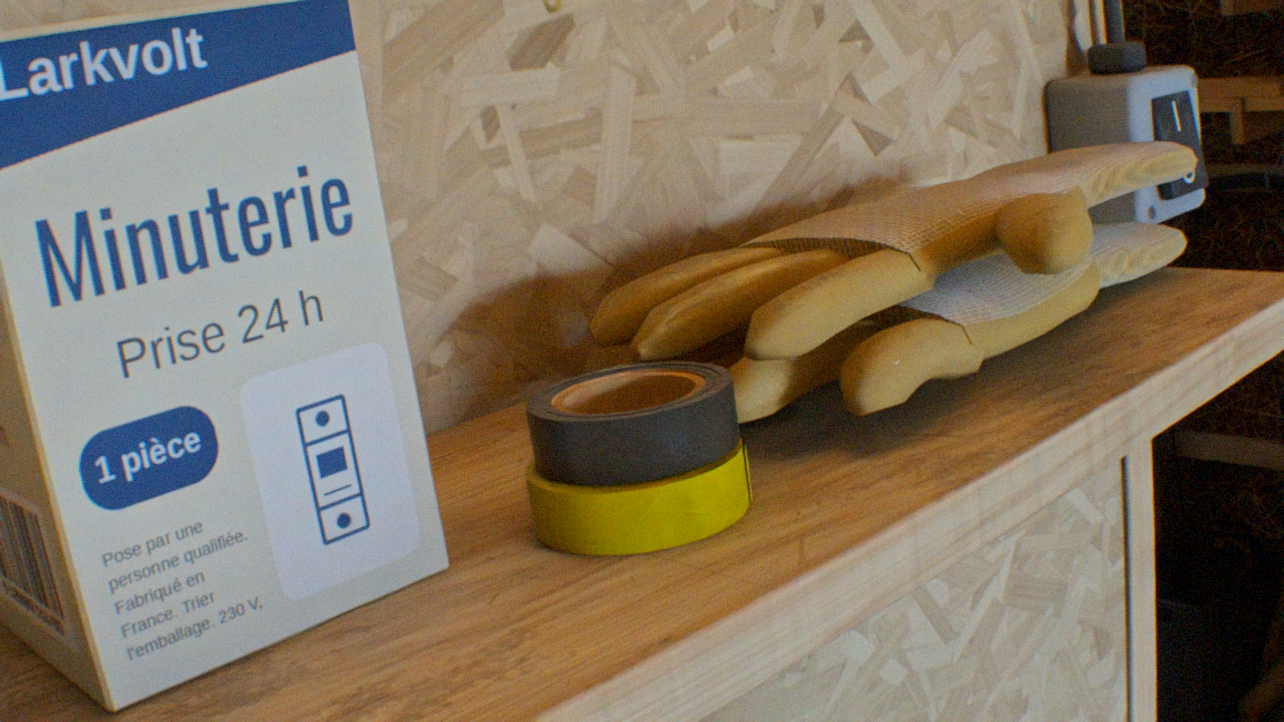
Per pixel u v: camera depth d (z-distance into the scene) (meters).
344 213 0.275
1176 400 0.376
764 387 0.346
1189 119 0.633
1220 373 0.395
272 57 0.260
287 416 0.268
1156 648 2.623
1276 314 0.424
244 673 0.258
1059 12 0.646
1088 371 0.380
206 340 0.255
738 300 0.363
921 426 0.353
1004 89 0.616
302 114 0.266
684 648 0.247
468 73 0.417
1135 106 0.604
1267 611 2.761
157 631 0.251
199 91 0.250
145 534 0.248
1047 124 0.644
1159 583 2.864
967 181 0.450
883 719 0.590
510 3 0.426
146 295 0.245
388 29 0.397
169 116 0.246
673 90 0.476
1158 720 2.658
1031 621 0.669
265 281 0.263
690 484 0.293
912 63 0.567
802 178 0.525
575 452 0.297
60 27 0.229
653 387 0.331
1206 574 2.920
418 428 0.291
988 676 0.646
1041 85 0.638
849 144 0.543
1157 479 3.131
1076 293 0.412
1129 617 0.741
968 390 0.379
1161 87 0.618
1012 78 0.620
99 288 0.239
